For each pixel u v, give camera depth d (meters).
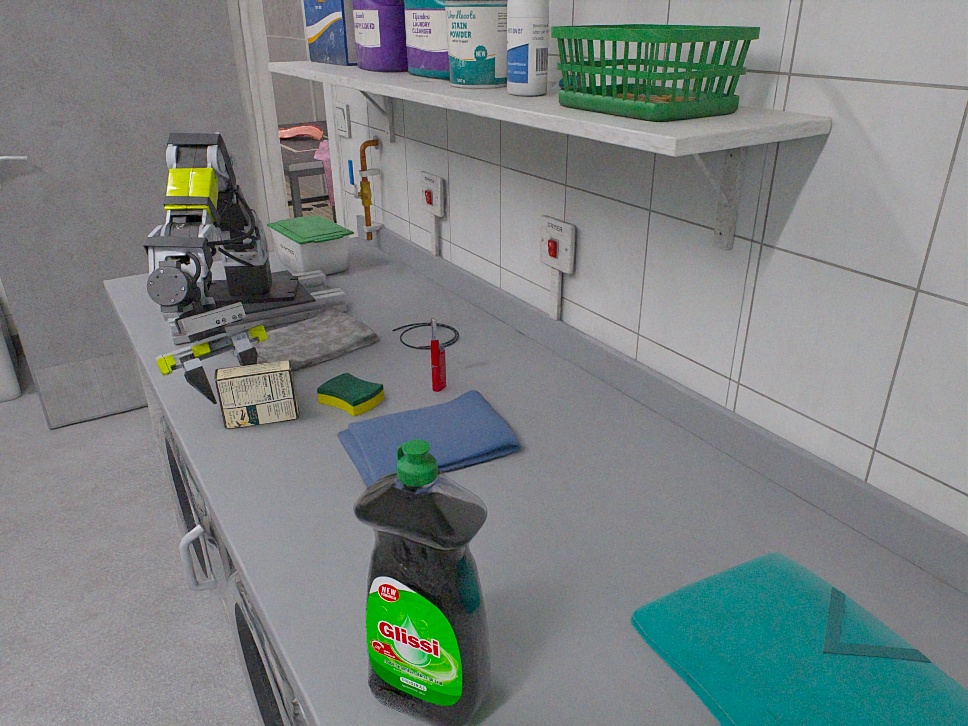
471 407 1.096
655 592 0.790
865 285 0.817
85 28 2.397
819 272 0.861
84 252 2.647
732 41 0.819
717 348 1.026
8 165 2.432
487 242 1.482
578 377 1.245
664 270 1.077
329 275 1.724
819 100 0.809
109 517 2.342
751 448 0.988
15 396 3.047
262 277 1.446
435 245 1.643
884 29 0.733
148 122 2.593
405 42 1.349
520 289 1.420
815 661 0.680
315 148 4.186
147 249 1.066
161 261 1.027
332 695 0.675
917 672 0.667
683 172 1.000
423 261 1.701
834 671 0.669
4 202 2.466
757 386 0.982
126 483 2.508
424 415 1.088
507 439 1.025
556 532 0.880
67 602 2.009
